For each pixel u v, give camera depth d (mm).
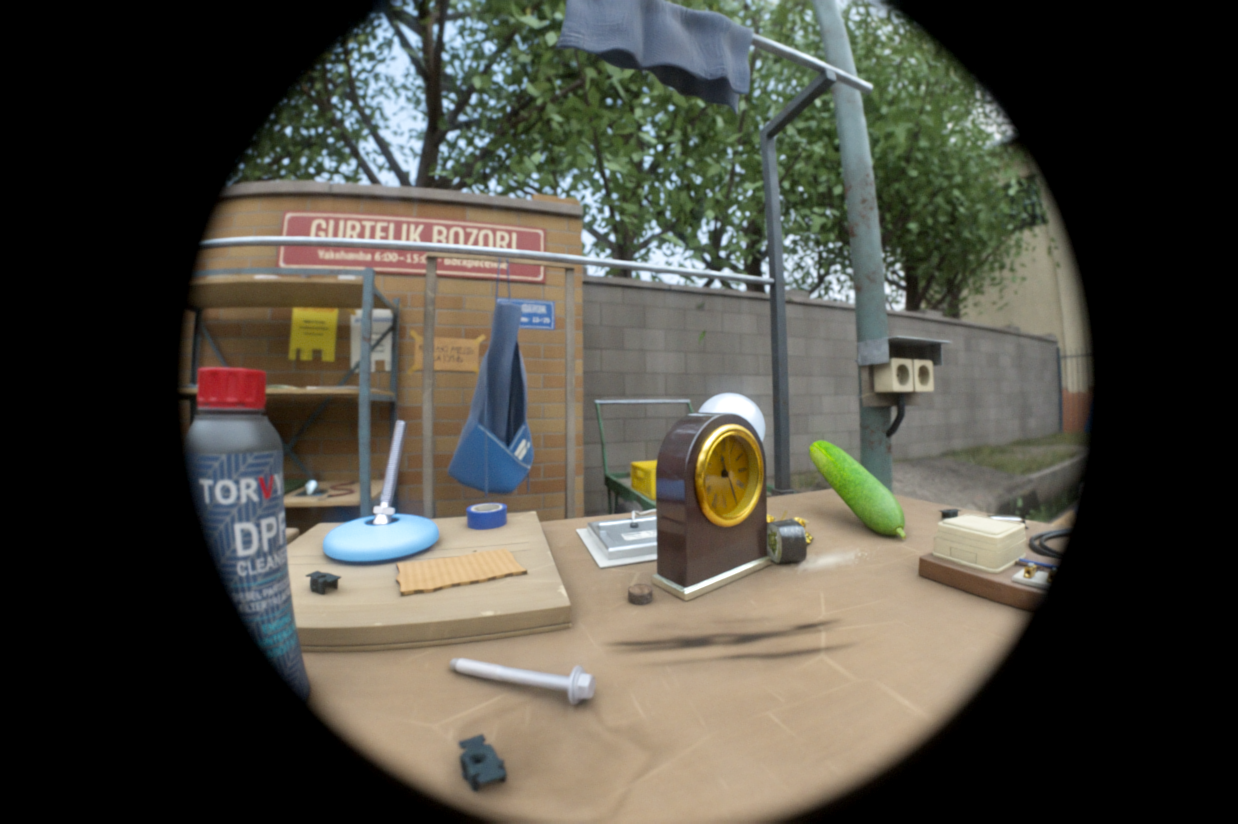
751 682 206
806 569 358
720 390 3738
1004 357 5487
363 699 178
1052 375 6167
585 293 3346
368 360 1381
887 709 171
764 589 322
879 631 245
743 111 3495
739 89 480
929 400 4762
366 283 1387
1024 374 5716
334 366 1746
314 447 1701
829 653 227
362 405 1368
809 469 4049
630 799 133
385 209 1843
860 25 5595
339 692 179
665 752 159
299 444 1678
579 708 188
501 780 139
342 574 296
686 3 2891
